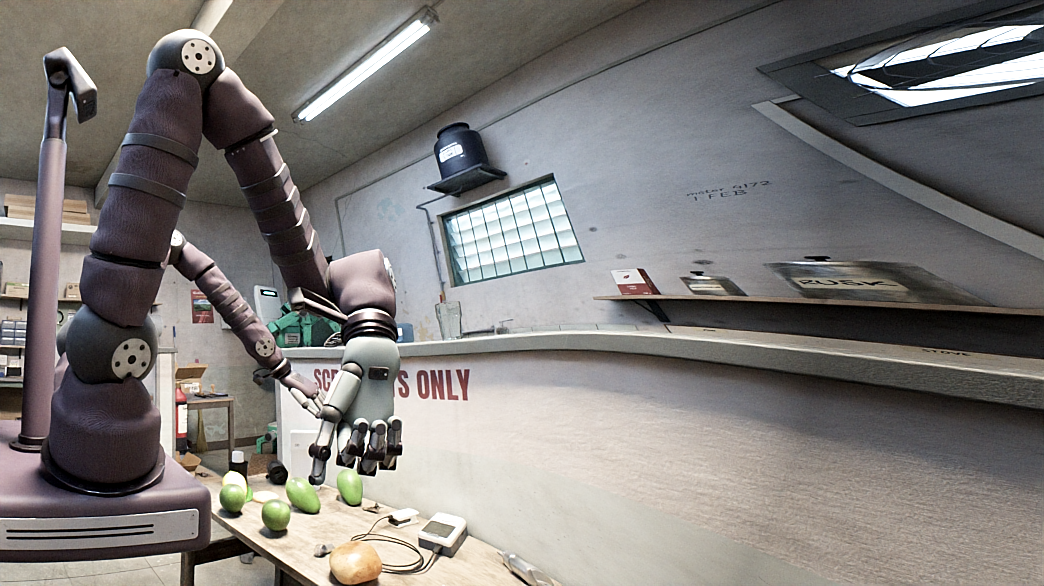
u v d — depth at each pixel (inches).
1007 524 12.68
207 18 72.14
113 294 16.00
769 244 51.33
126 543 14.26
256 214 18.89
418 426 27.48
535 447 18.95
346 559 18.55
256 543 25.26
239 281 176.85
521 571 17.29
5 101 108.64
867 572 13.57
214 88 16.82
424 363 28.19
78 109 29.46
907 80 49.46
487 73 83.20
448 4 65.64
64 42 86.29
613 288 60.83
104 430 15.33
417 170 111.89
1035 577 12.63
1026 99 46.32
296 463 36.31
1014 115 46.39
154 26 81.17
